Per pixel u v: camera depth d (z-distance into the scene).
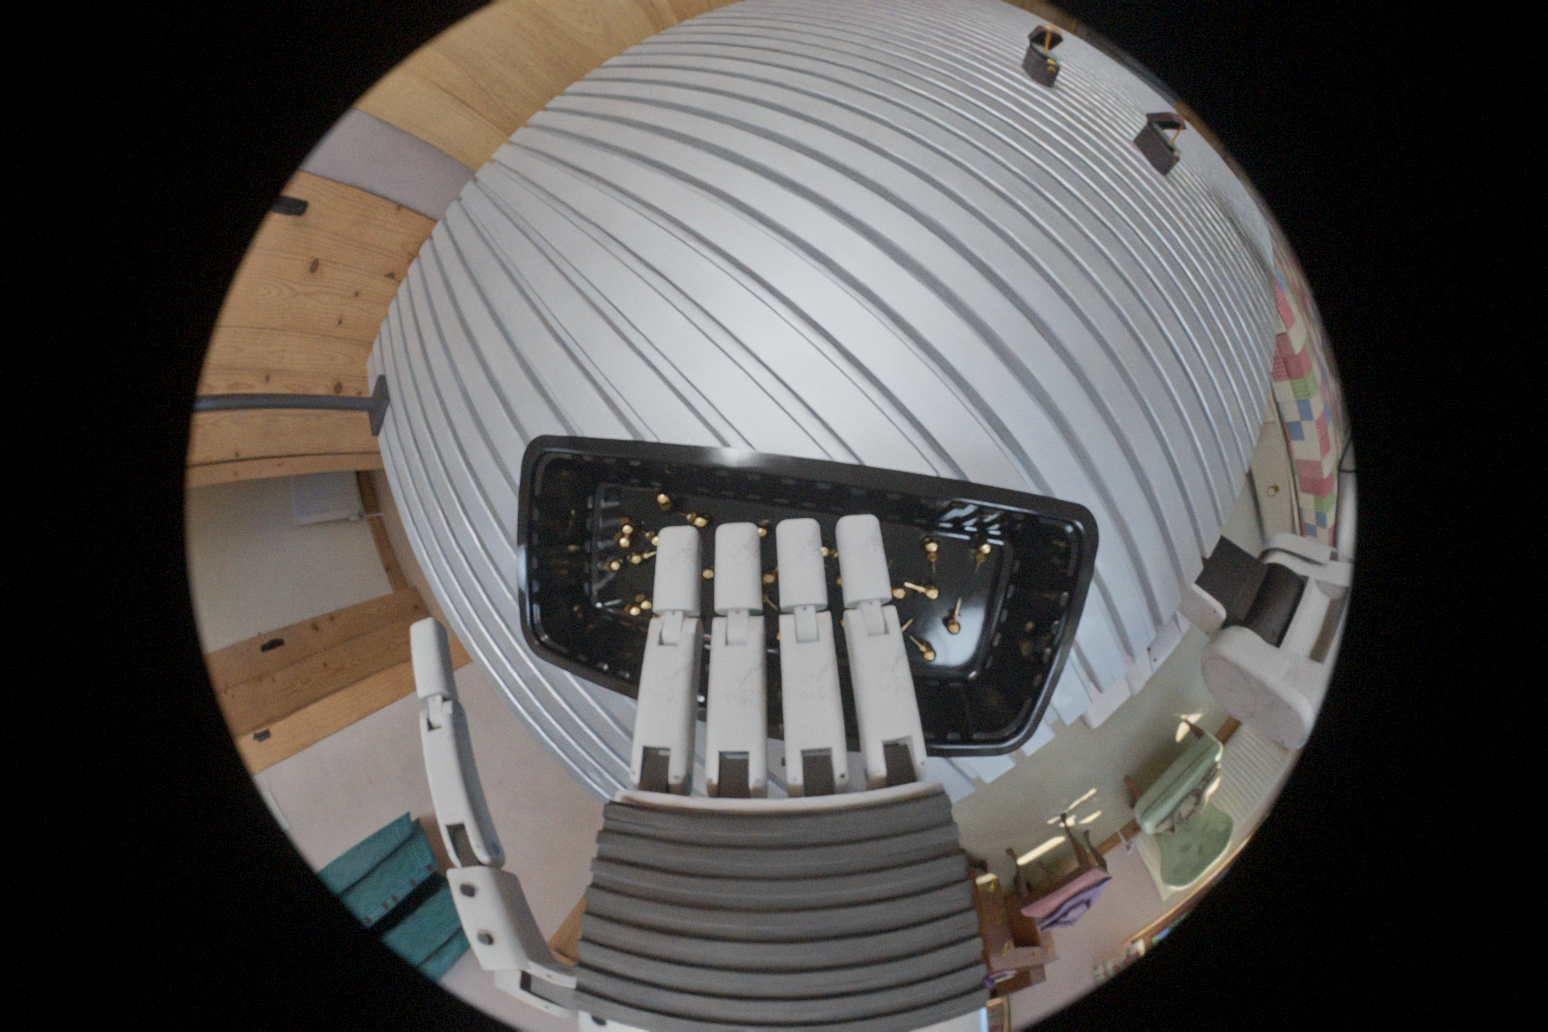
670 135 0.165
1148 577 0.133
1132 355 0.122
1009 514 0.119
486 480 0.212
